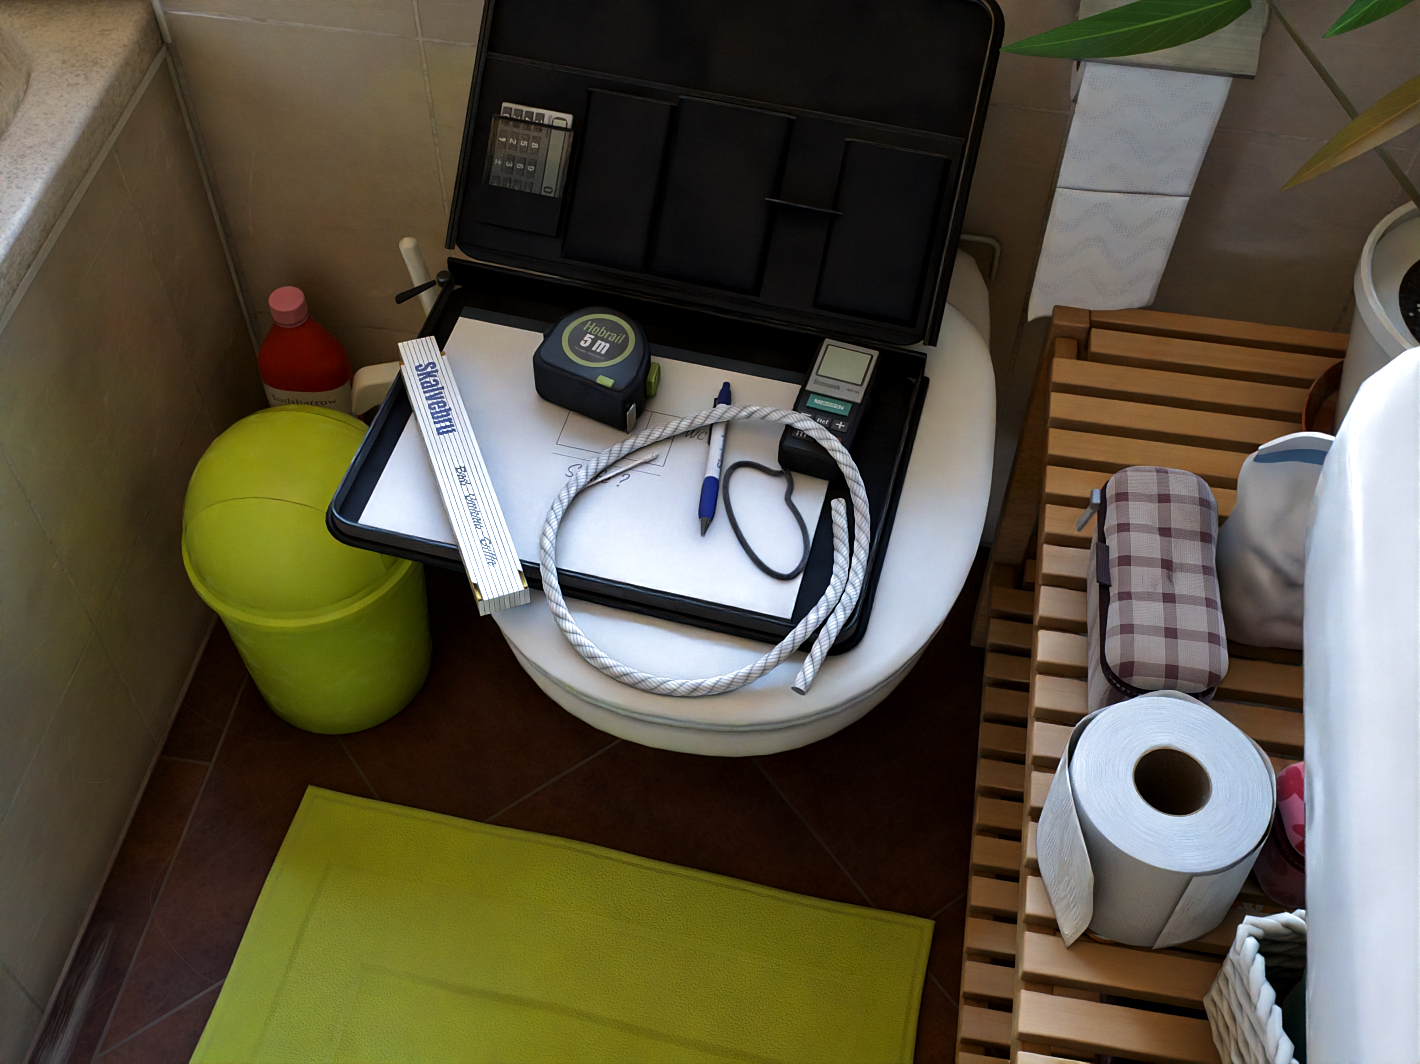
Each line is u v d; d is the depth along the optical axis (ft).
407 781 4.910
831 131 3.779
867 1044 4.420
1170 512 3.284
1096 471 3.818
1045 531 3.659
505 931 4.607
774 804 4.877
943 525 3.649
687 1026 4.448
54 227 3.928
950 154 3.737
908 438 3.769
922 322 3.799
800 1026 4.451
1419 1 3.675
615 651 3.435
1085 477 3.752
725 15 3.801
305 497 4.278
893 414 3.813
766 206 3.800
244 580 4.323
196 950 4.582
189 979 4.531
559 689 3.557
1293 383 3.969
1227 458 3.791
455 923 4.620
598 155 3.868
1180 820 2.869
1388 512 1.969
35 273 3.864
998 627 4.665
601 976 4.530
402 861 4.729
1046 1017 2.981
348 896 4.664
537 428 3.751
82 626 4.361
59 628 4.235
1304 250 4.280
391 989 4.502
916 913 4.673
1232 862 2.823
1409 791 1.741
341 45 4.270
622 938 4.597
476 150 3.937
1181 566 3.213
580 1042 4.418
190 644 5.100
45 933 4.399
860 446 3.753
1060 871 3.037
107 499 4.403
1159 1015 2.986
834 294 3.808
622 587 3.458
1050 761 3.320
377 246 4.836
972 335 4.017
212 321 4.926
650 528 3.580
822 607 3.393
